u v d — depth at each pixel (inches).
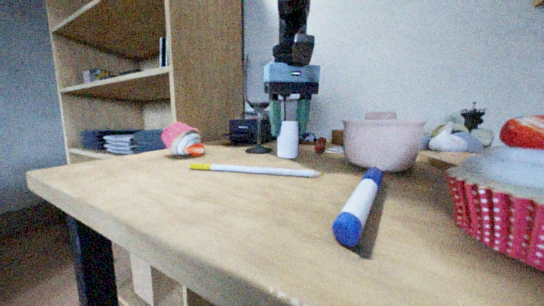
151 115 41.21
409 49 19.83
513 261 3.01
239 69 27.98
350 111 23.19
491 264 2.94
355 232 3.14
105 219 4.66
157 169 8.58
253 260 3.00
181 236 3.61
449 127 12.89
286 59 9.11
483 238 3.41
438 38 18.67
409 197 5.55
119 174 7.74
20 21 46.38
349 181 7.01
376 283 2.58
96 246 9.39
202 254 3.14
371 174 5.98
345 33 22.49
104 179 7.07
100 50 34.47
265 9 26.96
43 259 39.19
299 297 2.37
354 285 2.55
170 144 10.73
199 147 11.67
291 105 26.73
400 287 2.52
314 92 10.34
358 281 2.61
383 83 21.25
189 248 3.28
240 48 27.99
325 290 2.47
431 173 8.18
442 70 18.79
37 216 50.48
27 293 31.48
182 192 5.83
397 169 8.06
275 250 3.23
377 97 21.68
